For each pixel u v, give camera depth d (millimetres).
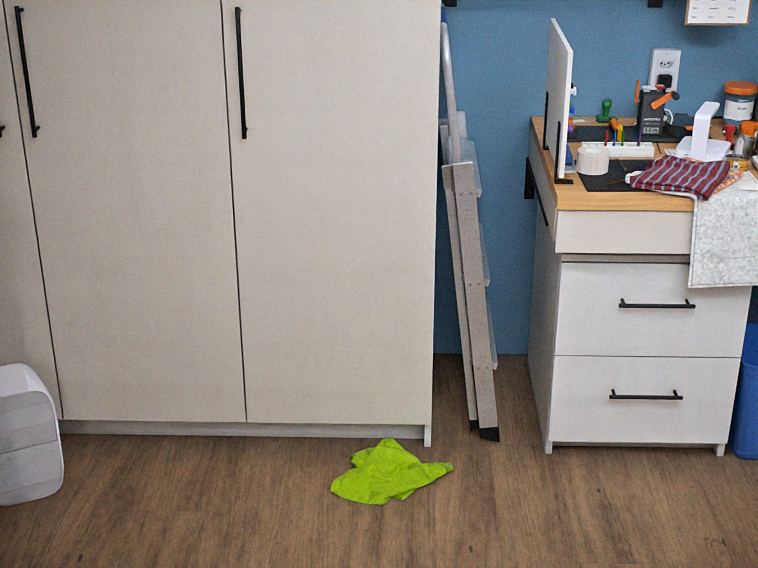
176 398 2970
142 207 2736
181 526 2725
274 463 2967
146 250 2786
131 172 2698
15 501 2801
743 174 2677
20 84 2611
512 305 3434
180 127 2645
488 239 3342
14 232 2775
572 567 2583
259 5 2516
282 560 2608
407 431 3064
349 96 2600
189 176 2698
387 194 2703
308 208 2724
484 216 3310
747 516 2755
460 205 2763
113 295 2843
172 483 2887
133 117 2638
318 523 2734
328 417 2982
